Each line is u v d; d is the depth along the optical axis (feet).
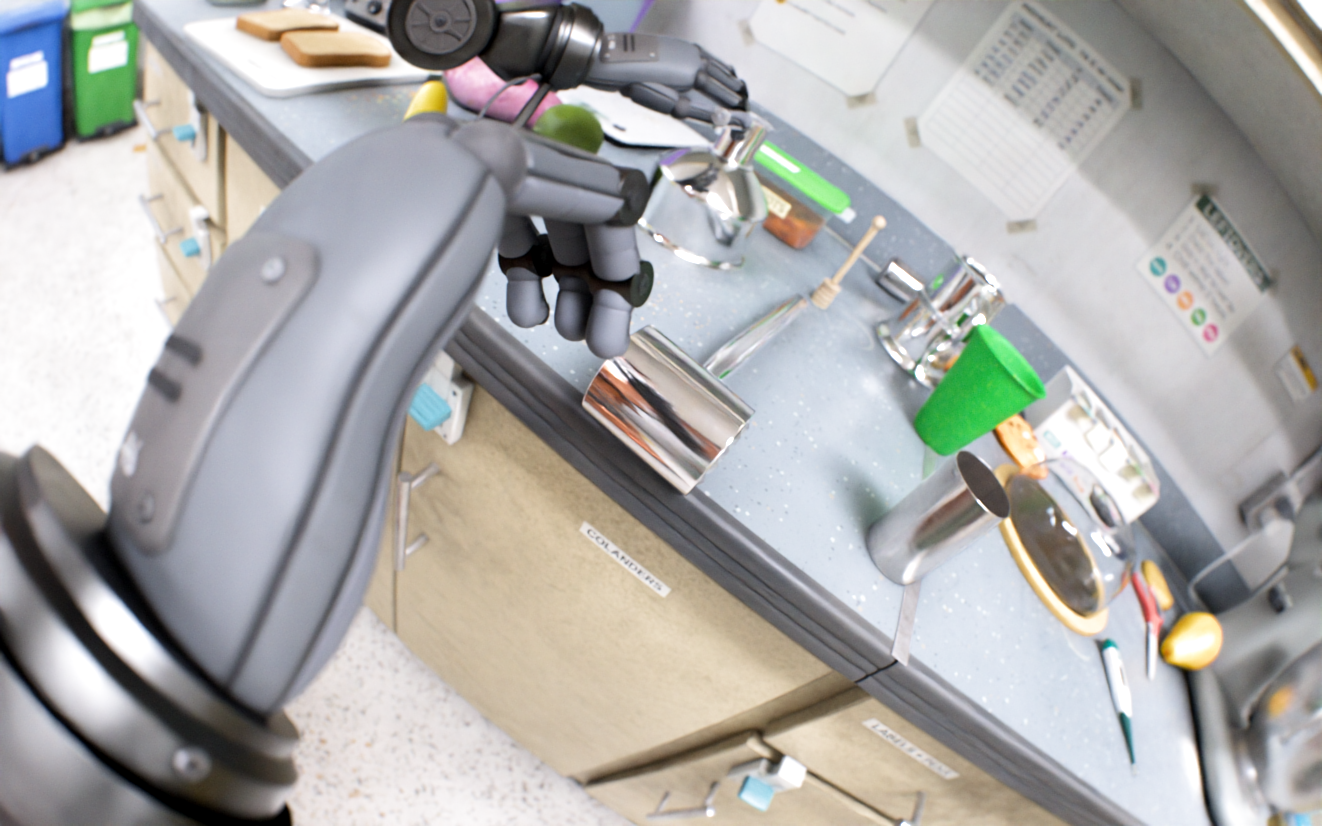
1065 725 0.949
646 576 1.174
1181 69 1.368
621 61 0.966
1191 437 2.089
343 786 2.138
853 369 1.517
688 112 1.070
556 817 2.654
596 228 0.346
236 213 1.329
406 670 2.806
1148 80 1.480
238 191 1.264
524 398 0.920
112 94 3.204
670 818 1.700
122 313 2.814
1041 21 1.582
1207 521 2.203
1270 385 1.739
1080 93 1.667
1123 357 2.123
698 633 1.205
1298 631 1.196
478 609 1.721
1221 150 1.440
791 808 1.548
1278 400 1.737
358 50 1.269
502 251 0.408
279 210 0.178
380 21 1.622
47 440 1.921
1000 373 1.209
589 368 0.955
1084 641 1.231
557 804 2.715
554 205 0.272
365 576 0.172
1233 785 0.973
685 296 1.303
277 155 0.935
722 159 1.362
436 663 2.396
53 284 2.383
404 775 2.379
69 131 3.093
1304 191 1.158
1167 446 2.180
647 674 1.415
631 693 1.526
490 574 1.530
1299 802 0.742
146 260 3.209
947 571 1.101
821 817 1.506
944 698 0.852
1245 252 1.572
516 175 0.230
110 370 2.535
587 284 0.421
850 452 1.211
